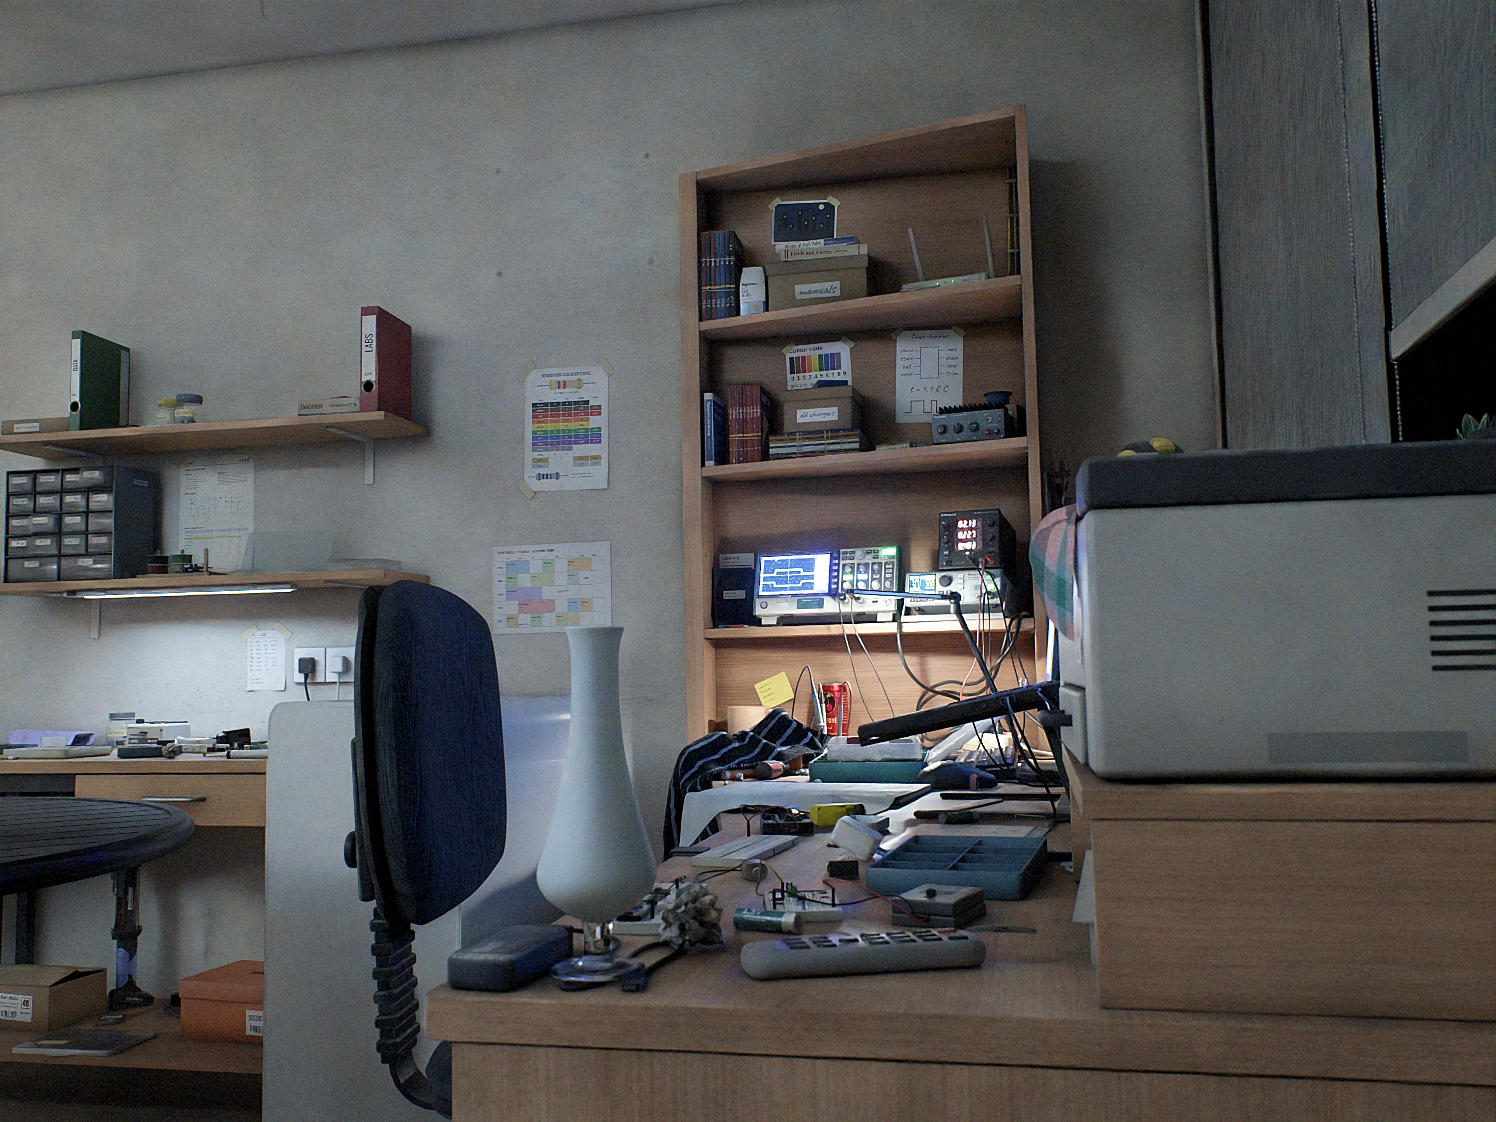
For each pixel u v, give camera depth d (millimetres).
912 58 2999
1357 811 670
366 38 3232
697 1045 711
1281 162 2079
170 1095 2892
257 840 3181
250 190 3331
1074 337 2872
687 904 849
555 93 3177
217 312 3322
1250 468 722
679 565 3017
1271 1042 651
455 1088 739
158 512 3311
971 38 2974
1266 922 675
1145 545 729
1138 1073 665
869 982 757
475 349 3166
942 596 2501
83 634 3327
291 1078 2276
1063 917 937
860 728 1526
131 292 3379
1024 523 2843
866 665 2889
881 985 749
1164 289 2841
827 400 2806
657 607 3019
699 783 2134
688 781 2186
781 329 2926
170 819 1842
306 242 3285
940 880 1022
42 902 3289
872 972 776
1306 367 1942
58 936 3272
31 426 3184
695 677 2864
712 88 3094
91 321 3397
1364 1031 643
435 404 3176
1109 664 727
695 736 2854
